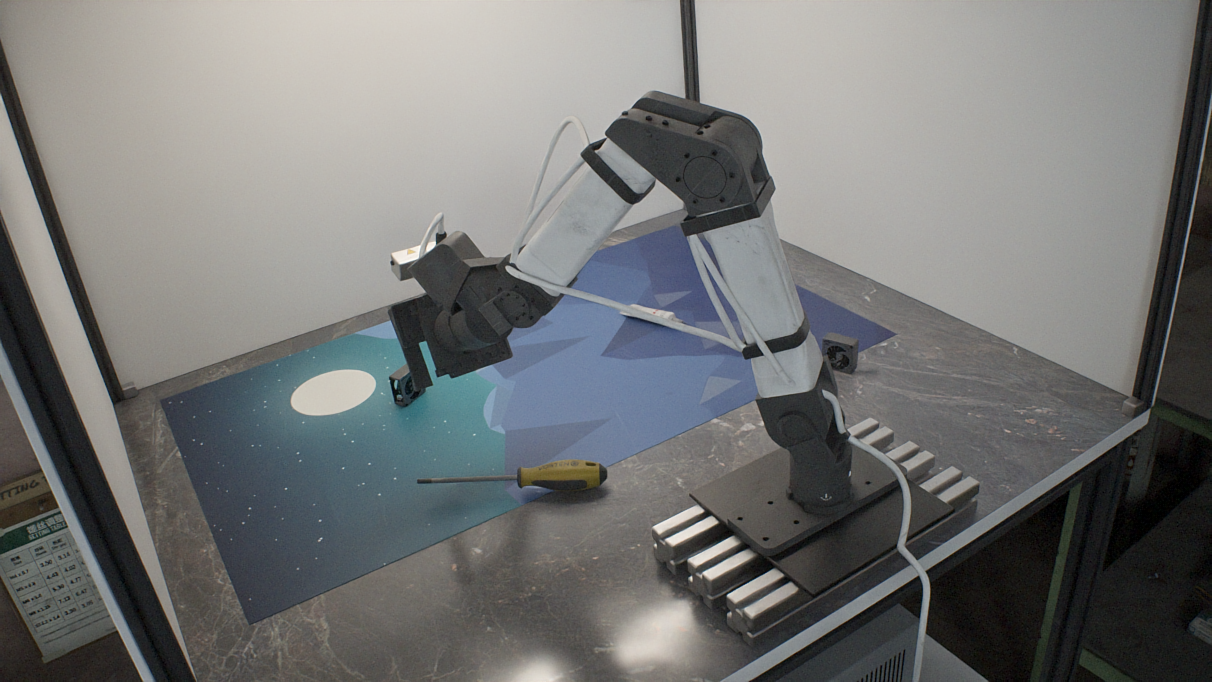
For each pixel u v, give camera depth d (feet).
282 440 4.165
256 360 4.841
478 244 5.438
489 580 3.291
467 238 3.307
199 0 4.182
